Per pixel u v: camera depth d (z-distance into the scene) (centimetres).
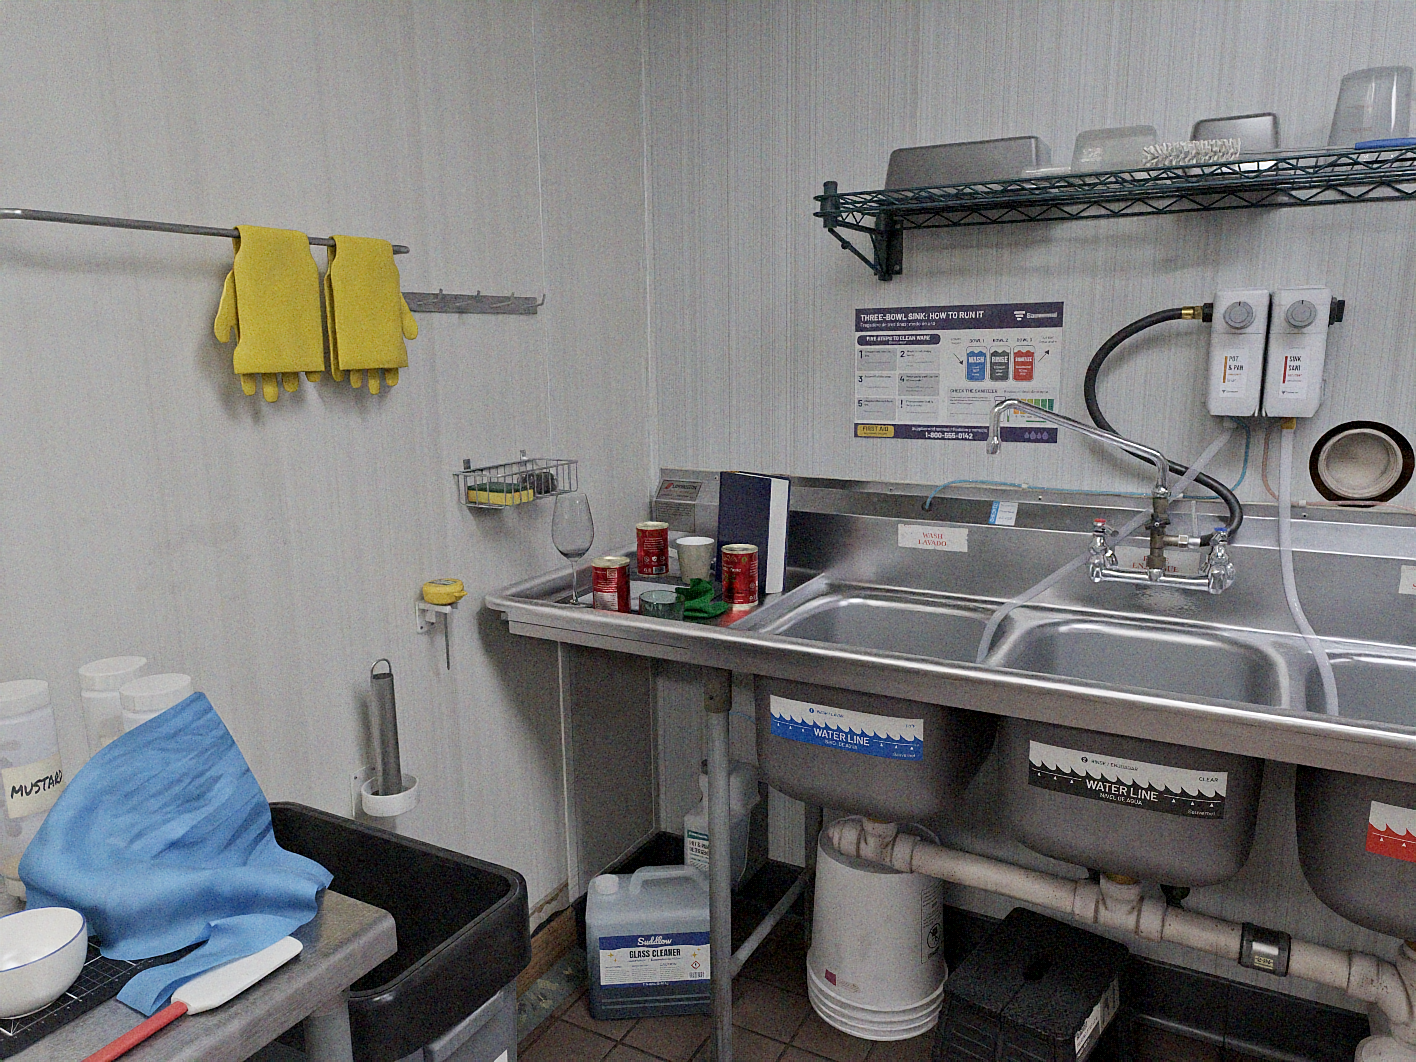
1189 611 189.3
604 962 210.0
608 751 240.4
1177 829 145.9
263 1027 82.6
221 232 133.9
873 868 204.2
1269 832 194.1
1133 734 138.8
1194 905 203.4
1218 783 142.7
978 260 201.1
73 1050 76.9
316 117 153.4
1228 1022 203.2
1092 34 184.2
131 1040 76.7
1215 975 203.7
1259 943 164.3
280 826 148.4
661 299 237.7
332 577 163.6
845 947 206.2
